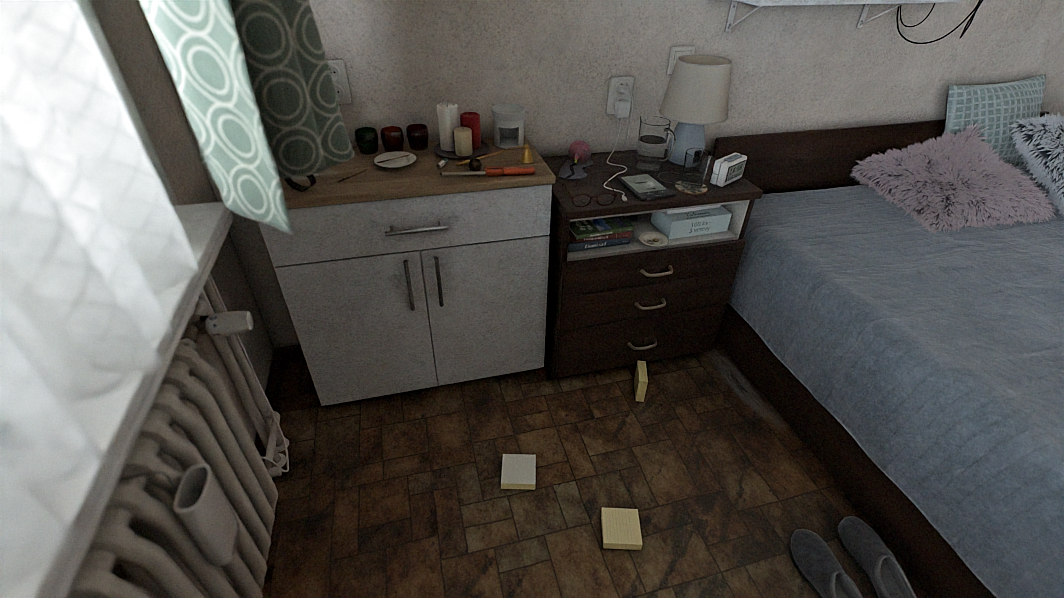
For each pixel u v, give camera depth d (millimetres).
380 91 1467
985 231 1747
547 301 1724
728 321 1902
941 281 1485
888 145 2027
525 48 1500
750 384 1857
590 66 1580
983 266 1553
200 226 947
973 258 1595
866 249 1635
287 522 1403
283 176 880
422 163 1423
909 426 1231
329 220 1287
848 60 1800
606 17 1507
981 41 1897
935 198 1756
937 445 1171
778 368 1666
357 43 1382
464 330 1612
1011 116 1949
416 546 1356
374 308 1477
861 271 1529
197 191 1391
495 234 1436
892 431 1270
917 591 1285
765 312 1674
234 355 1359
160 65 1275
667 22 1561
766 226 1742
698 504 1468
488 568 1313
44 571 447
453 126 1448
